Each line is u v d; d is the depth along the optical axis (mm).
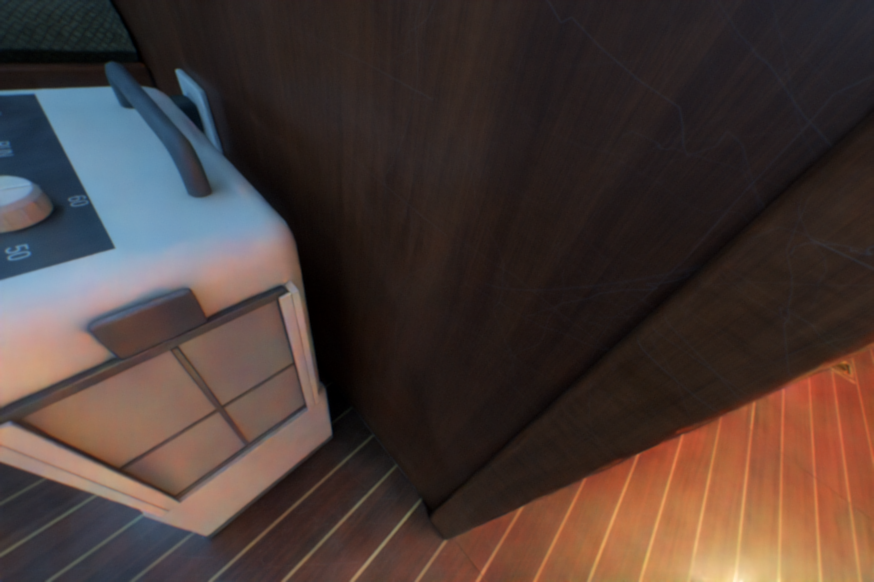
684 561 509
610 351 145
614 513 536
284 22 222
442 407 305
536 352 185
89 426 180
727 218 100
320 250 356
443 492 412
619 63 103
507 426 239
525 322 181
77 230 170
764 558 537
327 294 403
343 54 193
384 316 311
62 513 402
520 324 184
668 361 121
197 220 193
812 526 591
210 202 207
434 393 305
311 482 478
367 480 495
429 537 463
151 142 238
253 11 244
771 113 85
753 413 745
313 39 207
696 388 118
